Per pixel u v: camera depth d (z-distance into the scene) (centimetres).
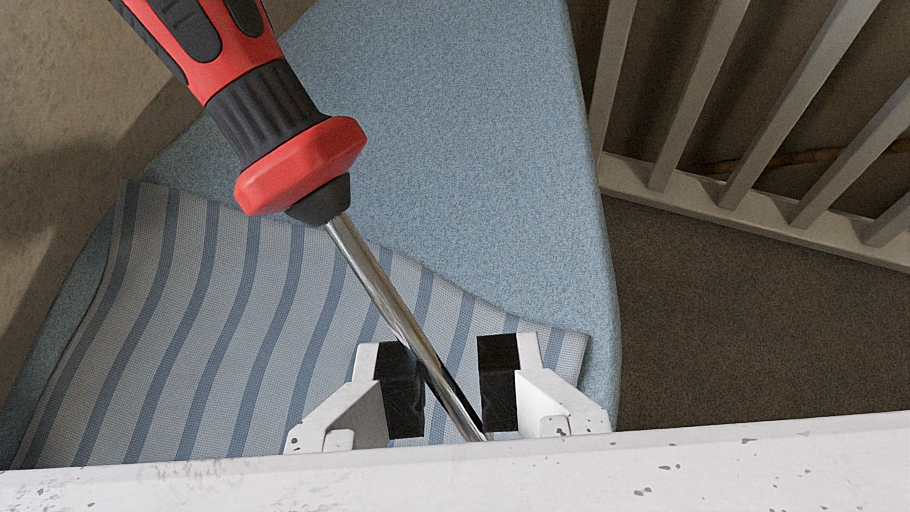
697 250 140.1
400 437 18.0
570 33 55.5
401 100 54.1
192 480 13.6
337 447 15.2
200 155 53.9
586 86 281.8
